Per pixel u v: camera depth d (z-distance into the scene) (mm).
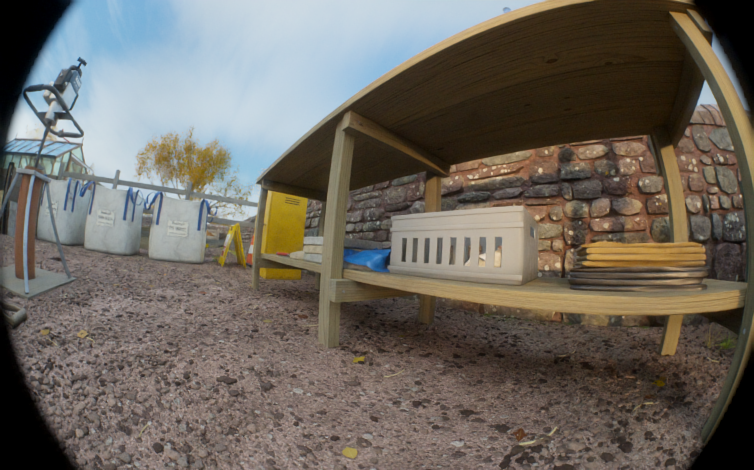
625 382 300
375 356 690
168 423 189
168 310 706
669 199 377
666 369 234
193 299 966
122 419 122
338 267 763
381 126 852
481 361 642
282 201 2307
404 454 266
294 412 353
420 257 650
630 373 321
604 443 155
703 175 355
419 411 396
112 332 340
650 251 243
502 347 745
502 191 1383
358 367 601
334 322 742
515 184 1333
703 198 366
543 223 1190
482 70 497
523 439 257
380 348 753
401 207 2037
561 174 1085
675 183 346
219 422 252
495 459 227
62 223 920
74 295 349
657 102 293
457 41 417
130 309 549
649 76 236
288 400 391
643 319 646
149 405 199
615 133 554
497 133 808
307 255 1128
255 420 297
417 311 1378
